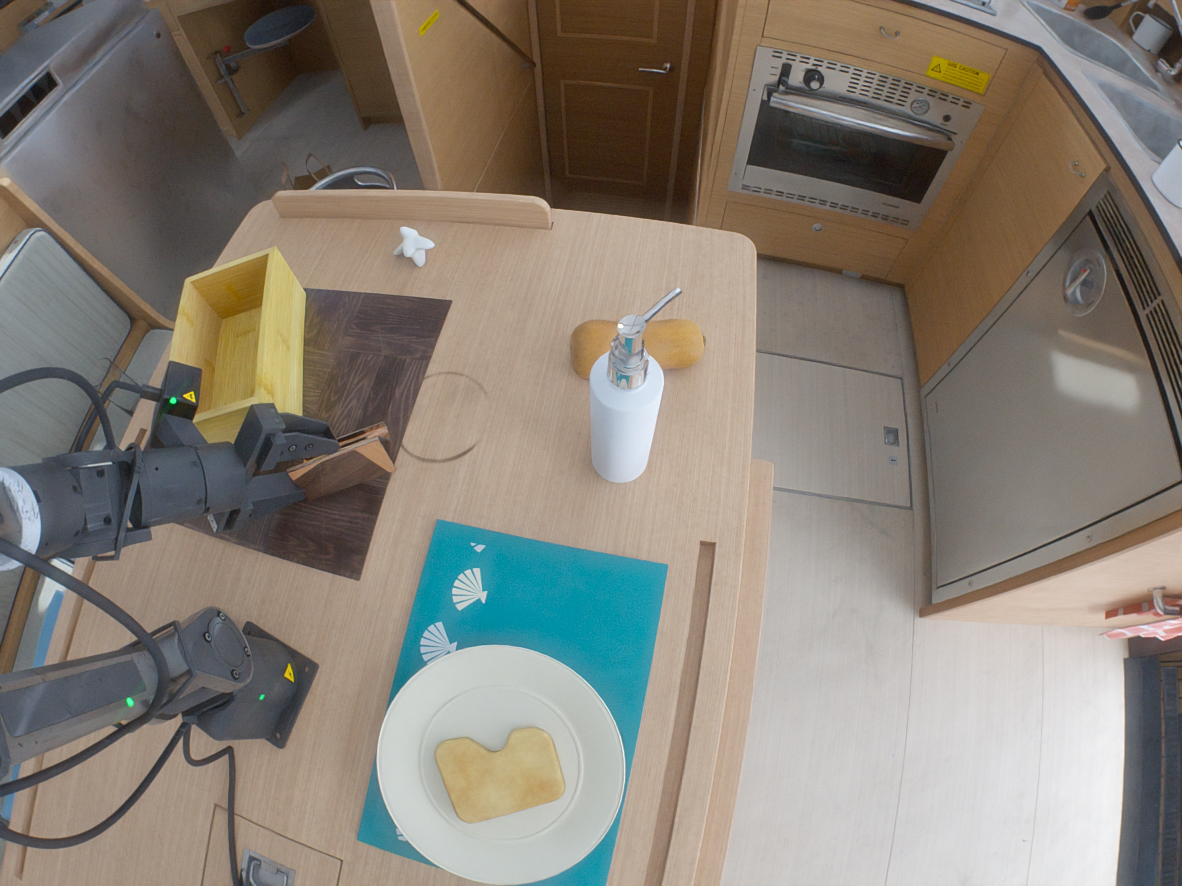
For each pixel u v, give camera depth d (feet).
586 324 1.694
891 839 3.009
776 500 4.202
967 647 3.595
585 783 1.258
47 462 0.815
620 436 1.352
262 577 1.539
